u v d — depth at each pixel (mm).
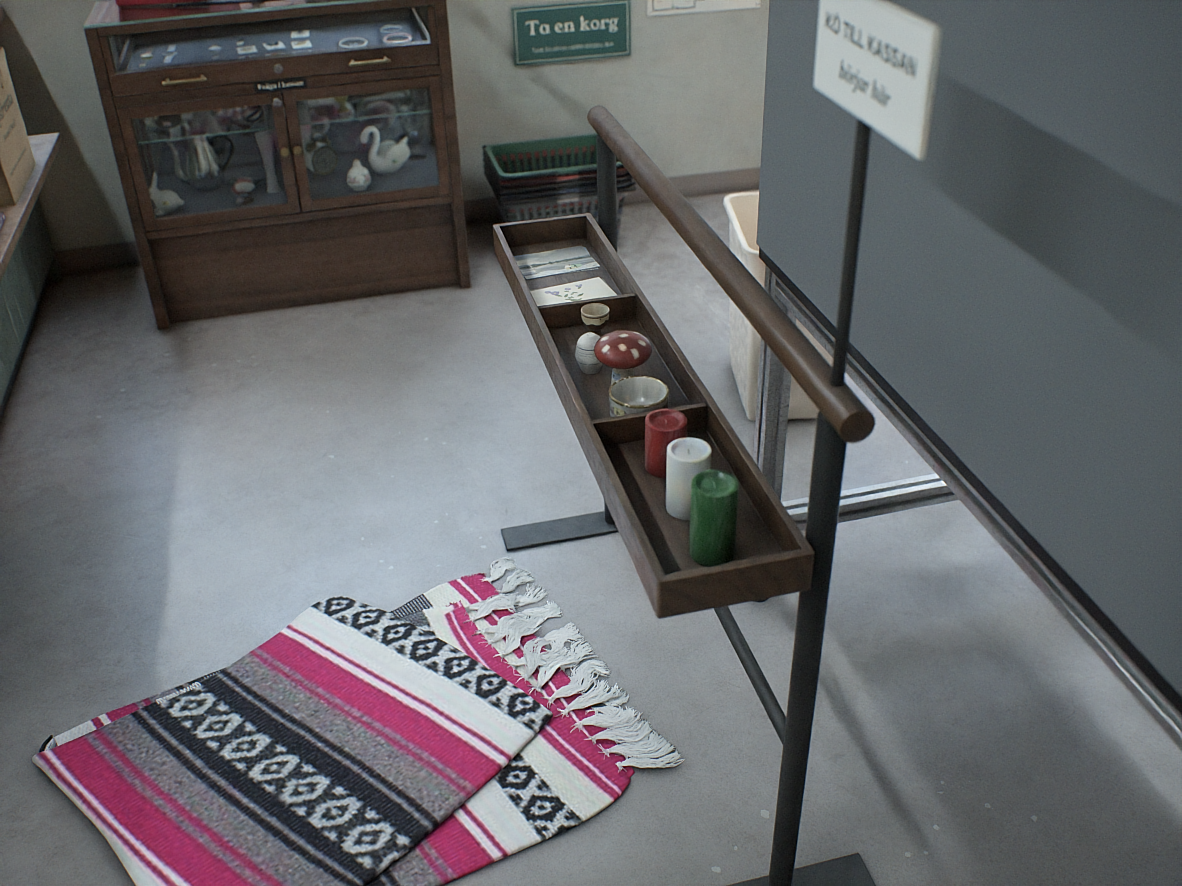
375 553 2611
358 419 3094
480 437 3006
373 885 1870
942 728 2133
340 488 2828
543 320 1913
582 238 2311
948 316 1435
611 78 4052
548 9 3861
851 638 2343
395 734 2125
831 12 1163
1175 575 1093
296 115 3322
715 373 3255
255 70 3226
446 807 1982
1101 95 1086
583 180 3804
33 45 3525
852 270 1223
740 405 3108
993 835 1928
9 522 2739
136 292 3797
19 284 3356
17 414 3160
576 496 2778
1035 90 1185
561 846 1936
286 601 2479
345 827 1949
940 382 1482
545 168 4068
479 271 3861
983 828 1941
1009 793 2001
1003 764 2056
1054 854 1891
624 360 1735
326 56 3255
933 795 2004
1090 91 1101
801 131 1773
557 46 3936
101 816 1967
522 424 3054
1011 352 1311
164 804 1994
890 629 2362
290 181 3421
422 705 2186
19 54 3528
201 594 2504
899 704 2187
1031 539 1342
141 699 2241
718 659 2302
